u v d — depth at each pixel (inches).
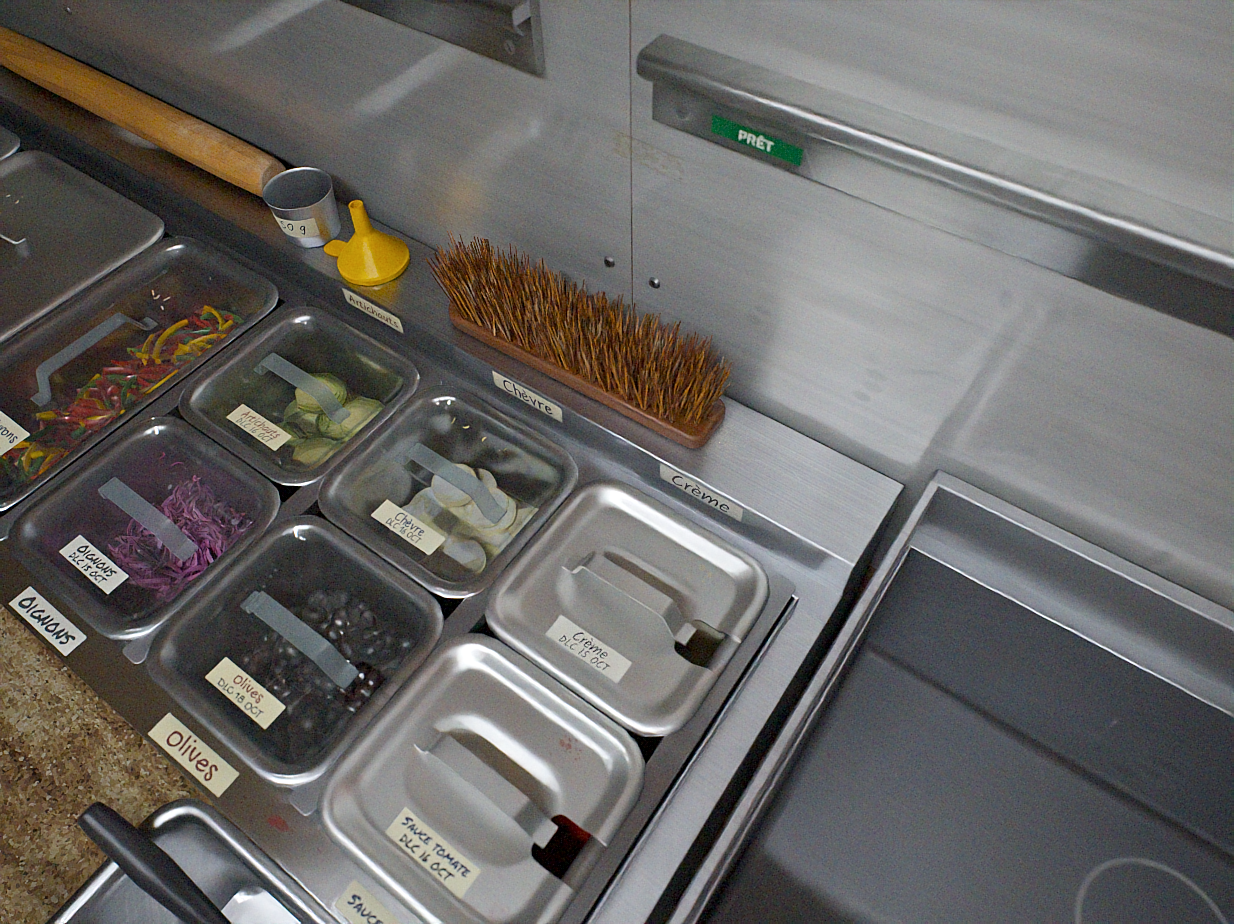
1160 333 17.61
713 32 19.01
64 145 38.50
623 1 19.87
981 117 16.76
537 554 25.16
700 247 23.92
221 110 35.28
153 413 29.10
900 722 27.91
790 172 20.35
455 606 27.18
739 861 25.27
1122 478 20.70
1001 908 24.66
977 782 26.74
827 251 21.32
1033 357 19.84
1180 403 18.42
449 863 20.46
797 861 25.53
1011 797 26.45
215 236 35.15
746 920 24.64
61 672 33.20
